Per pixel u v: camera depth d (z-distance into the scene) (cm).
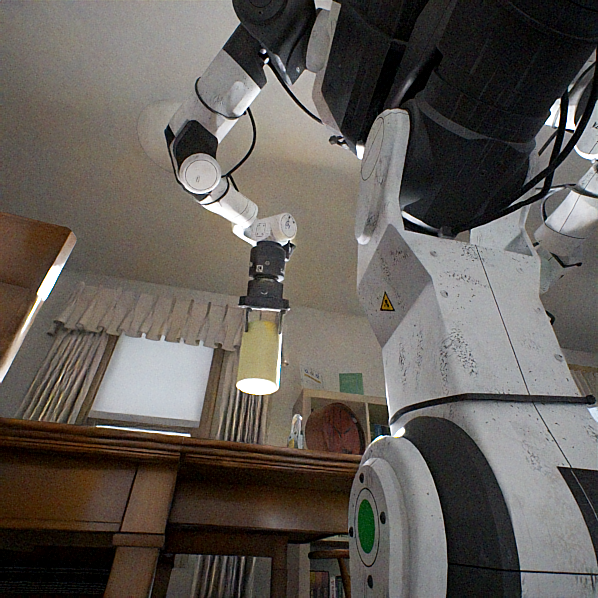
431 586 17.7
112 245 246.9
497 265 32.5
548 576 17.2
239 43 59.0
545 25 25.7
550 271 64.7
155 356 245.0
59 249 33.1
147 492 45.3
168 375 239.2
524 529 17.9
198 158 64.6
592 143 47.9
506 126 30.9
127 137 185.9
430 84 33.6
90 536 95.3
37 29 149.8
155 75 162.6
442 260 31.1
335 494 60.8
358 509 24.6
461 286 29.7
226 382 229.6
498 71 28.5
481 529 18.0
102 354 224.0
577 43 26.2
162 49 154.5
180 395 233.1
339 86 53.0
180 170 65.0
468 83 30.3
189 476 55.4
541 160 191.3
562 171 196.1
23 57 158.1
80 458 46.1
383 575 19.8
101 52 155.9
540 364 26.7
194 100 62.1
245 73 60.5
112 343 241.2
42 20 147.4
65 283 260.2
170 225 232.1
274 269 85.5
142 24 147.7
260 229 88.1
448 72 31.6
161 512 44.4
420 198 37.1
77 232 238.1
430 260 30.8
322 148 188.9
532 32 26.3
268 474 53.1
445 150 33.2
